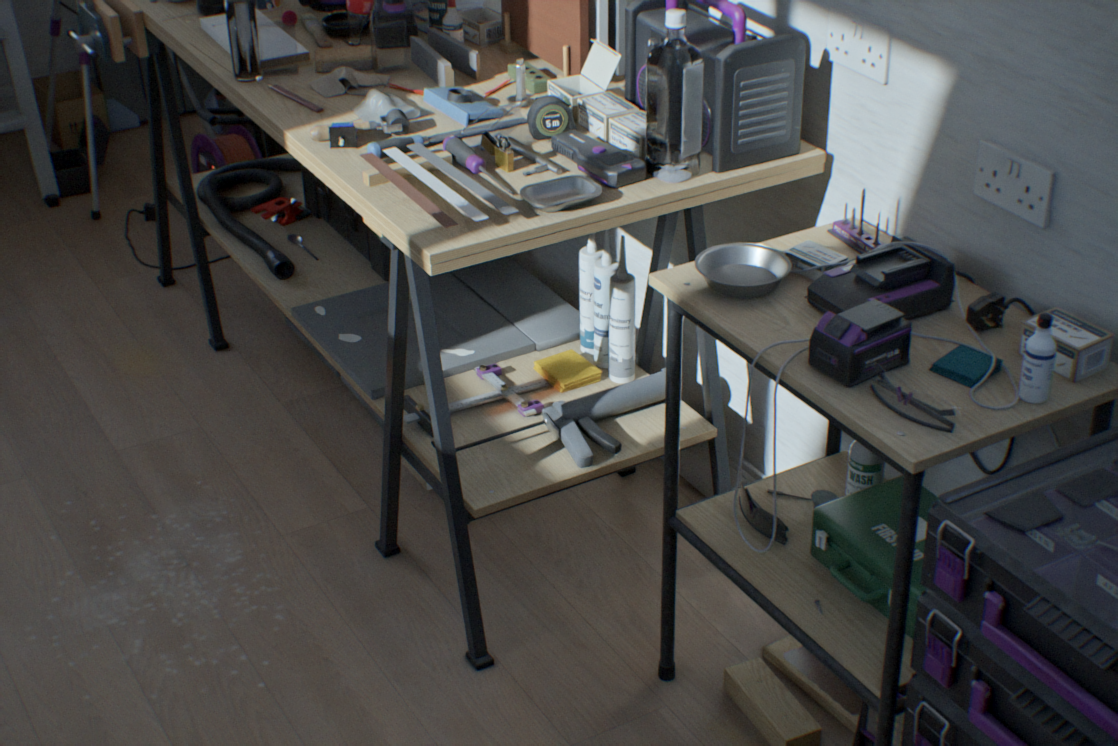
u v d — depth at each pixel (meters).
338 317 3.378
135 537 3.272
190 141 5.059
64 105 4.928
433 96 2.895
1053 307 2.284
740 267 2.508
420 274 2.691
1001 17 2.299
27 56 5.097
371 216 2.563
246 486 3.422
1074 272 2.306
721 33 2.655
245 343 3.951
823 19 2.647
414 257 2.452
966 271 2.505
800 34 2.710
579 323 3.340
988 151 2.381
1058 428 2.418
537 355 3.270
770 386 3.072
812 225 2.822
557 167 2.634
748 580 2.549
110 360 3.889
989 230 2.436
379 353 3.246
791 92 2.622
